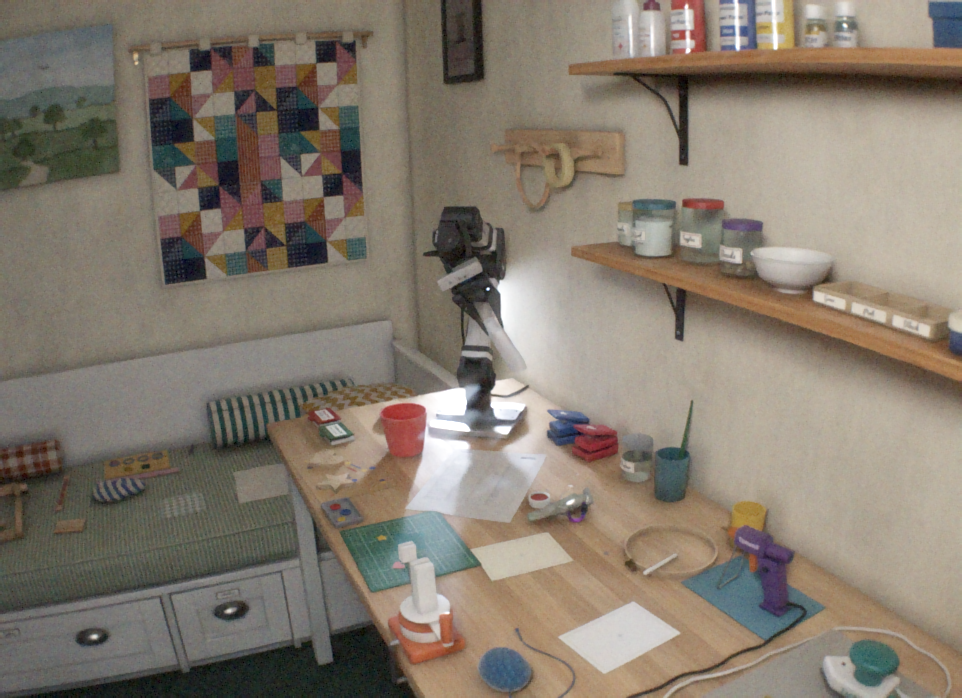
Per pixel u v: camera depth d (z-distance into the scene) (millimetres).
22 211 2164
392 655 1071
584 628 1099
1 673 1785
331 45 2431
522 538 1357
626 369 1670
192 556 1956
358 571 1272
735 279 1134
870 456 1081
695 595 1161
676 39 1152
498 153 2053
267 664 2088
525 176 1940
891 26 899
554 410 1758
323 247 2611
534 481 1574
